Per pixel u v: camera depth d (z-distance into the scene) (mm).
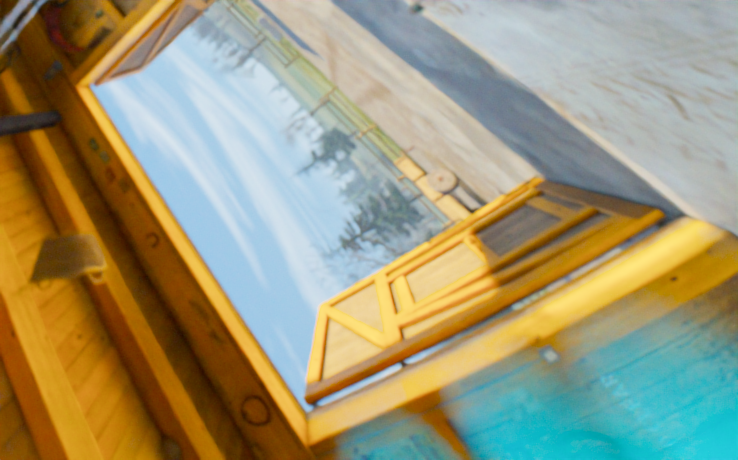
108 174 3415
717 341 1567
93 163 3530
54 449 1659
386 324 2849
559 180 2947
